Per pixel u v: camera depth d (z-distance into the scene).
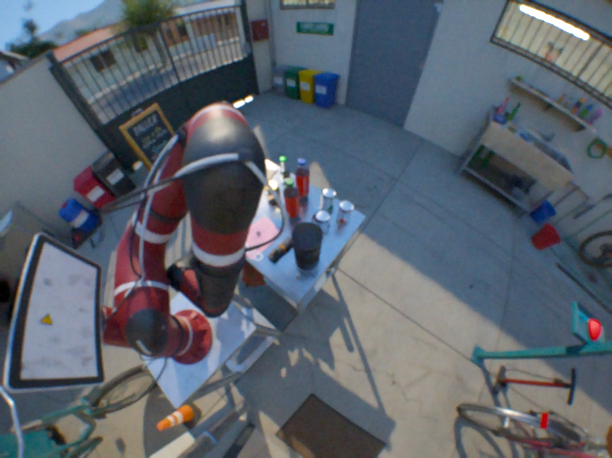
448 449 0.814
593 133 0.935
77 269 0.253
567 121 1.106
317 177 2.191
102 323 0.265
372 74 2.481
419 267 1.606
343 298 1.498
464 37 1.363
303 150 2.465
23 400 0.741
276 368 1.231
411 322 1.365
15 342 0.104
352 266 1.636
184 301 0.671
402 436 0.922
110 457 0.719
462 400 0.994
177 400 0.481
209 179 0.176
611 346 0.300
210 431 0.639
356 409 1.060
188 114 2.740
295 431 0.988
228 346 0.593
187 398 0.490
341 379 1.181
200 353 0.567
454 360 1.168
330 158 2.371
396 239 1.760
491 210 1.941
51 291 0.184
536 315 1.237
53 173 1.516
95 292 0.279
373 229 1.822
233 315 0.650
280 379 1.190
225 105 0.262
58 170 1.558
